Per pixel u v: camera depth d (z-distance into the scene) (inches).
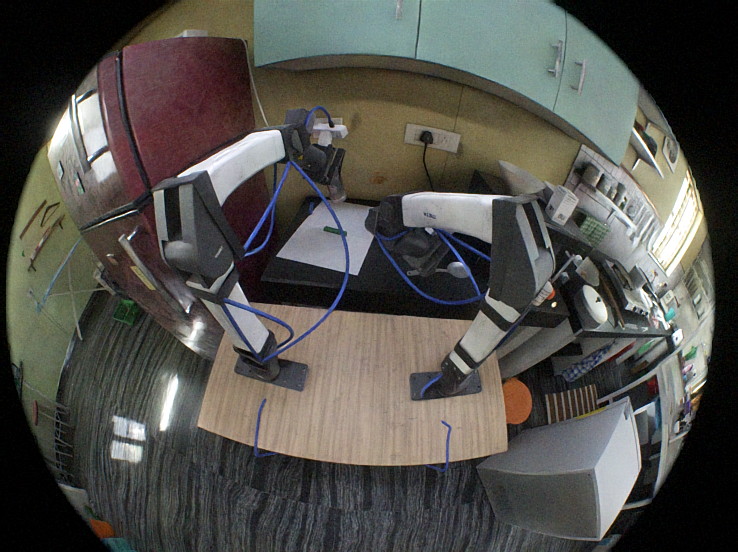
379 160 30.55
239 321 12.20
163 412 37.64
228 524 23.91
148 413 35.99
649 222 16.54
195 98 10.53
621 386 40.26
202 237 7.03
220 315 10.94
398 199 13.02
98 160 4.97
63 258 29.03
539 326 26.99
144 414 35.37
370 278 25.64
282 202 38.63
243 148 8.35
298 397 18.37
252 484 32.20
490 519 26.20
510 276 7.90
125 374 40.51
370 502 32.24
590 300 22.10
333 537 26.27
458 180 31.17
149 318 54.31
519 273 7.42
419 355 21.39
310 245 28.80
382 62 13.61
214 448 35.66
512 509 21.42
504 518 22.90
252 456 36.37
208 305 10.37
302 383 18.83
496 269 8.40
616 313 23.80
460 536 24.64
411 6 5.15
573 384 45.72
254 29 6.69
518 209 6.67
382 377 19.94
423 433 16.72
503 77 9.39
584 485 8.85
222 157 7.39
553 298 25.44
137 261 12.02
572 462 13.45
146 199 10.84
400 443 16.21
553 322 25.67
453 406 18.18
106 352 42.57
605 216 24.74
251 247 31.26
